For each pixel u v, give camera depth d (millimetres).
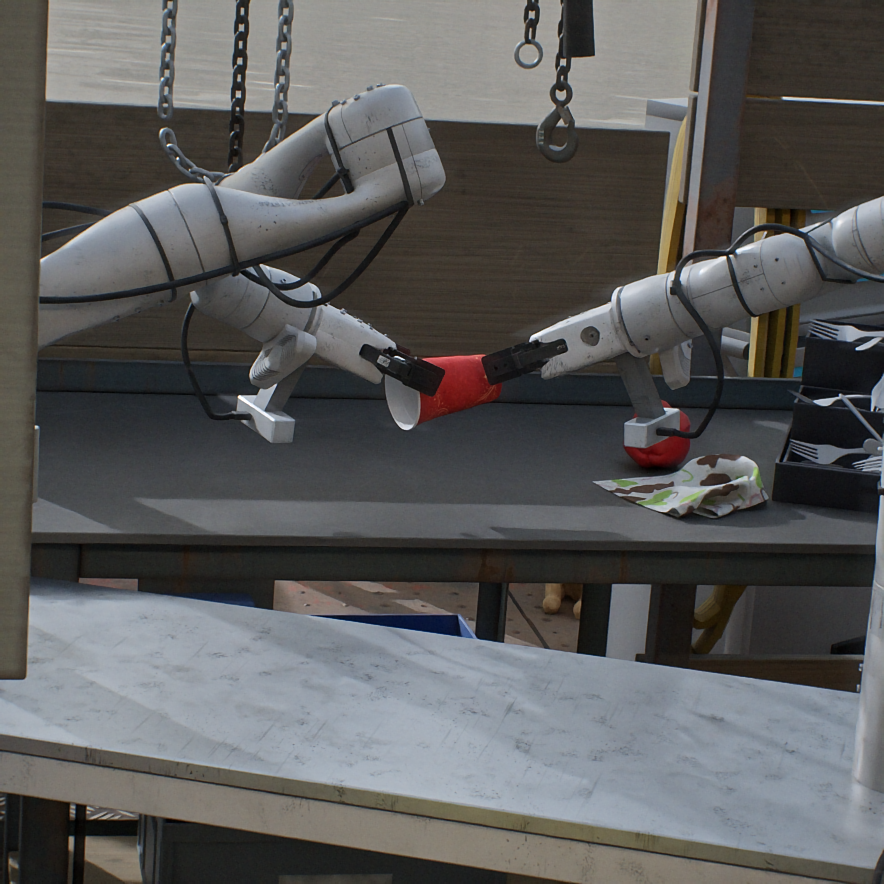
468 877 2882
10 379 1454
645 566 2666
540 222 3187
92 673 2239
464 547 2573
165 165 3078
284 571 2590
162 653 2304
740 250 2473
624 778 2089
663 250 3356
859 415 2839
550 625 4944
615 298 2558
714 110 3194
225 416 2596
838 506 2788
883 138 3300
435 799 2016
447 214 3162
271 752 2087
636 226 3213
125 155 3066
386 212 2251
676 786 2080
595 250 3210
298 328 2553
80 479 2679
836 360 2959
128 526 2524
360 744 2119
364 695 2235
